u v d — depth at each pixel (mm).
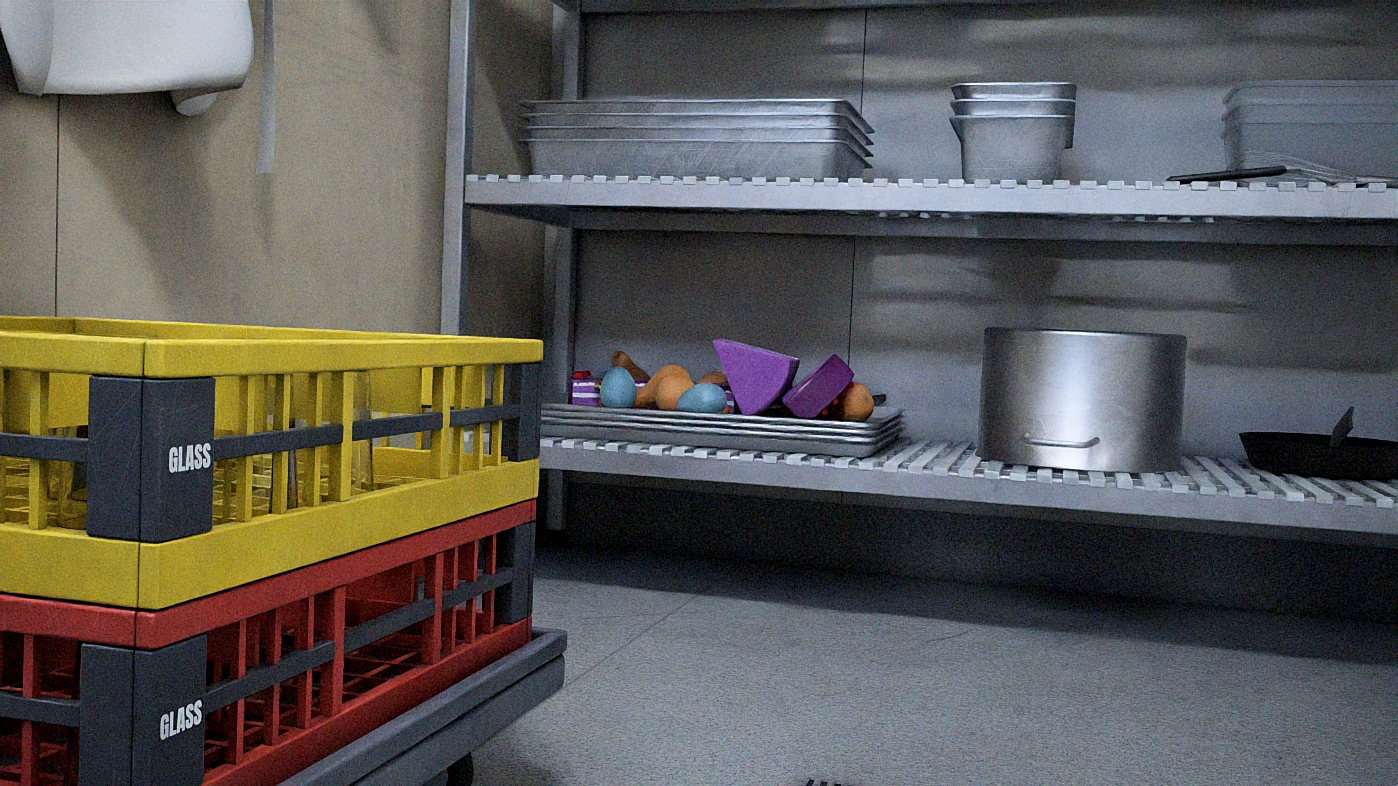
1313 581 2136
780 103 1945
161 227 1445
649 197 1910
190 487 685
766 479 1878
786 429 1923
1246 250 2147
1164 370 1860
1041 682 1644
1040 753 1363
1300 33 2111
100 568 673
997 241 2257
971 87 1868
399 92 1931
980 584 2273
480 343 1013
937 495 1811
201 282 1516
